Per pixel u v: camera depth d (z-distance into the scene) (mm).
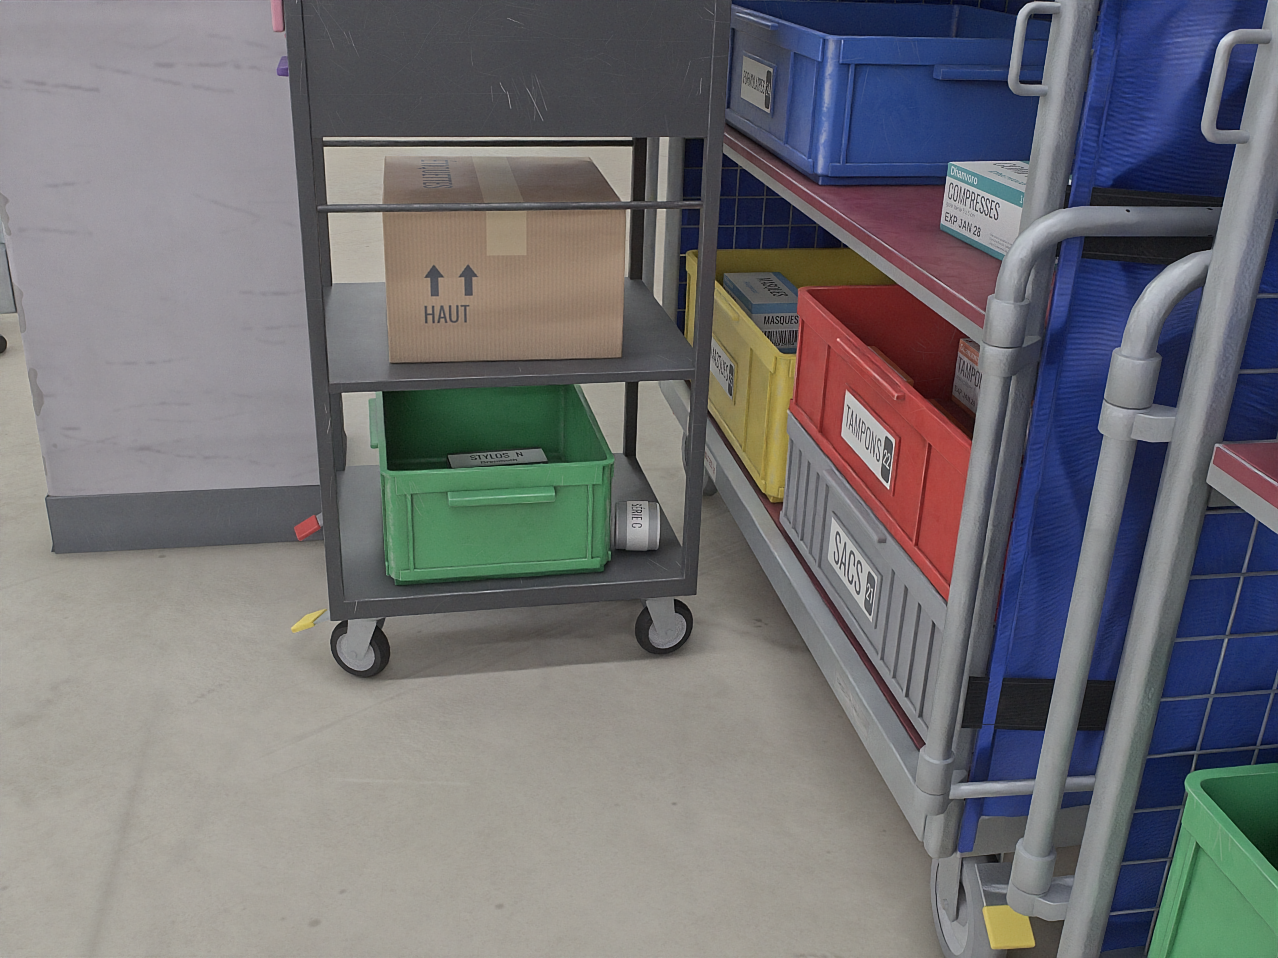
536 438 2112
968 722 1143
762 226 2262
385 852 1476
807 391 1593
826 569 1556
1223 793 906
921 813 1222
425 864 1460
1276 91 739
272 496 2134
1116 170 955
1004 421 993
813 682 1830
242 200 1933
